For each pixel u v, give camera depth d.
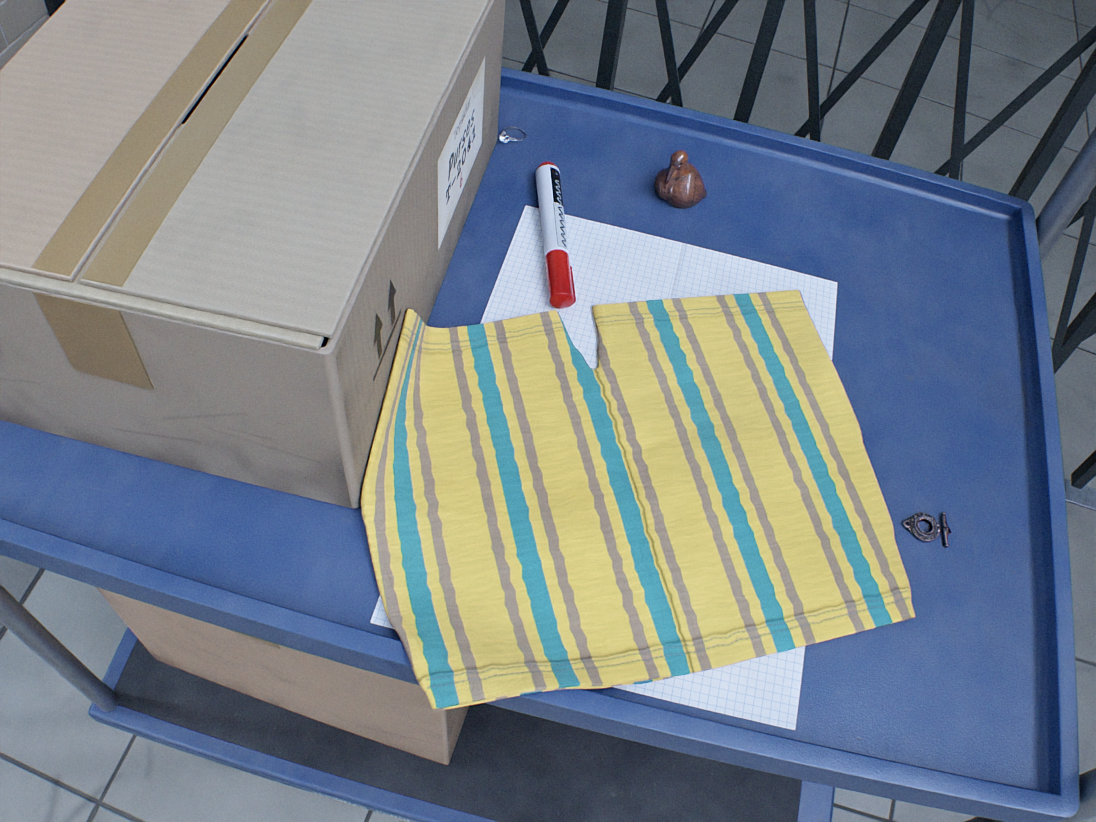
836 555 0.543
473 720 0.960
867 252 0.696
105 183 0.443
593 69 1.862
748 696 0.494
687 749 0.481
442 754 0.892
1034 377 0.635
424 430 0.562
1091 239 1.747
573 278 0.648
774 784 0.951
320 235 0.436
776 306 0.648
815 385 0.612
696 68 1.903
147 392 0.470
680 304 0.639
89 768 1.027
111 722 0.917
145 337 0.427
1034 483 0.591
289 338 0.406
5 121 0.463
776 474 0.570
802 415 0.597
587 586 0.516
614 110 0.752
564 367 0.599
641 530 0.539
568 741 0.958
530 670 0.472
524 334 0.611
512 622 0.499
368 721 0.870
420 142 0.481
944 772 0.465
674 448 0.573
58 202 0.433
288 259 0.426
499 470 0.552
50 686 1.075
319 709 0.893
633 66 1.882
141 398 0.476
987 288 0.690
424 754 0.917
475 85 0.583
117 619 1.134
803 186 0.730
